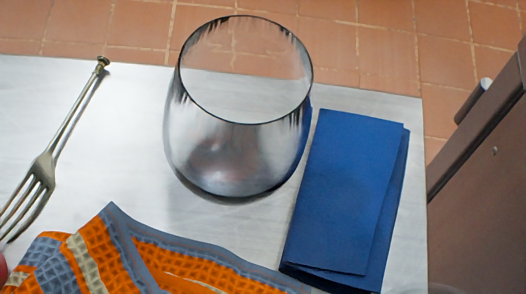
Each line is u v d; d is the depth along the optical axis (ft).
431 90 4.938
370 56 5.026
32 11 5.136
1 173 1.425
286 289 1.330
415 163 1.443
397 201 1.372
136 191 1.413
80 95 1.451
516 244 1.373
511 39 5.118
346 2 5.187
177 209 1.401
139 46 5.030
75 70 1.509
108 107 1.475
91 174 1.425
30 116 1.468
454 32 5.119
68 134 1.454
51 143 1.405
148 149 1.443
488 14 5.193
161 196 1.410
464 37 5.106
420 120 1.477
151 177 1.423
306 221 1.318
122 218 1.292
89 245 1.263
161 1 5.172
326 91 1.497
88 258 1.260
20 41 5.044
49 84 1.495
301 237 1.310
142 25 5.093
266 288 1.323
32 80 1.499
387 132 1.375
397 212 1.371
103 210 1.298
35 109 1.474
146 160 1.435
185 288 1.287
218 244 1.378
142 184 1.418
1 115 1.470
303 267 1.308
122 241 1.291
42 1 5.168
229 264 1.333
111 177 1.423
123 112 1.472
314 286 1.347
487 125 1.614
